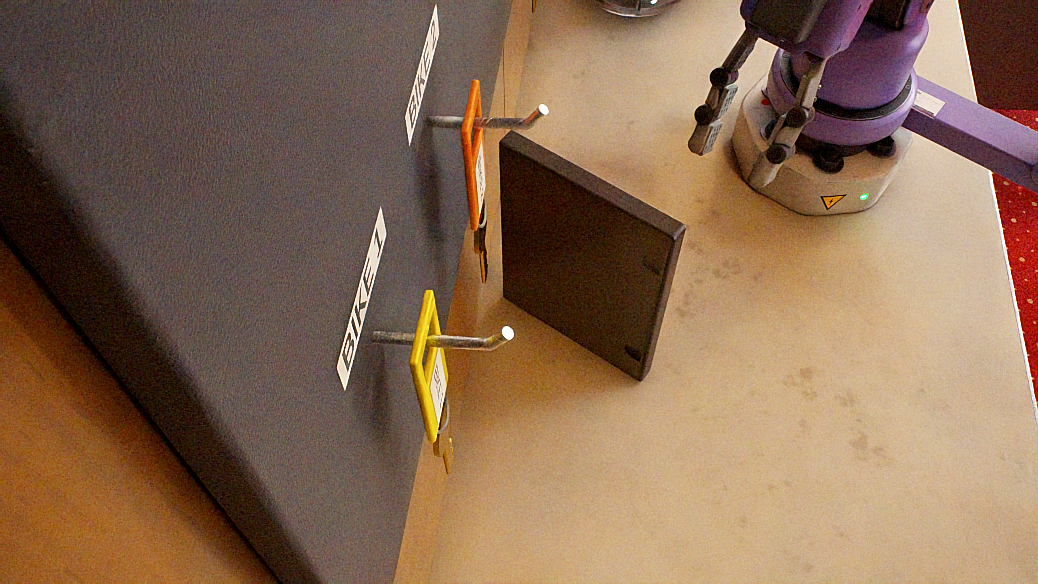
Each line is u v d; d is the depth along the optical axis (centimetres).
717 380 71.7
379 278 30.8
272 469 21.8
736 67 57.3
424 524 58.0
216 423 18.3
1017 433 69.3
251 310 19.3
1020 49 157.8
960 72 90.5
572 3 95.7
